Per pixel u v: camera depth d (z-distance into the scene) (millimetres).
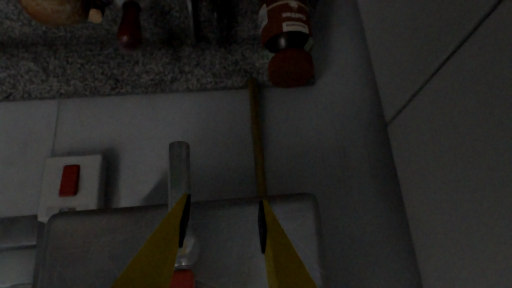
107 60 600
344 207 559
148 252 145
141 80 592
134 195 541
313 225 341
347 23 690
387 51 560
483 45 359
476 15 366
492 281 362
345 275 523
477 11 364
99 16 415
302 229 338
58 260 312
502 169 342
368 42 628
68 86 578
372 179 579
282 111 611
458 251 413
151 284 127
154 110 593
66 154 555
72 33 583
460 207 406
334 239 540
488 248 366
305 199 350
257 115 560
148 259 140
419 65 474
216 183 557
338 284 517
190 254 272
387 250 540
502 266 348
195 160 568
